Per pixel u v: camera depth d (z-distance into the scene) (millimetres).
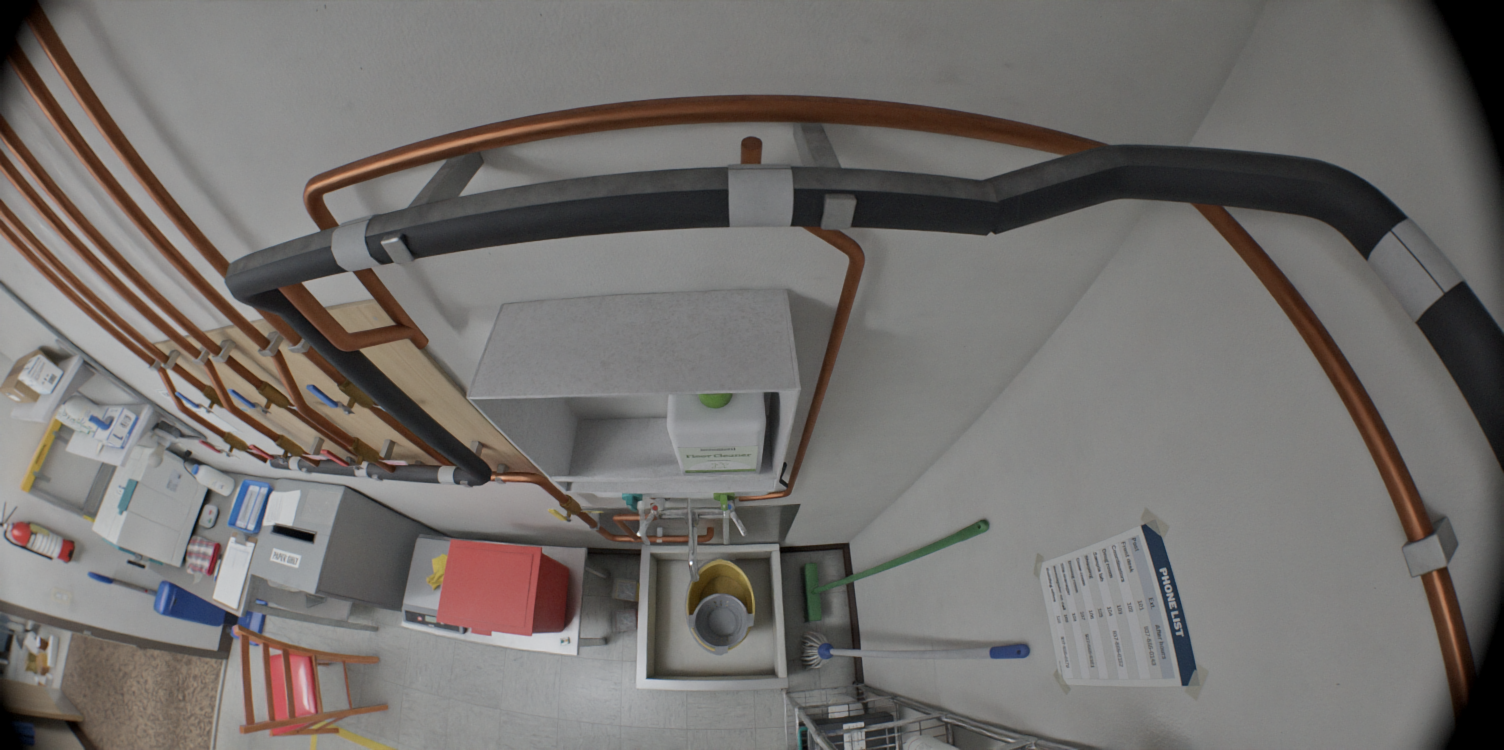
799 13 252
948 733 779
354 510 1232
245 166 271
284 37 188
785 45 274
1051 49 248
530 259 451
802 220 258
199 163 244
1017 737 534
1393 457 95
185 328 392
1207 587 282
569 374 440
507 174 356
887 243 449
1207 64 210
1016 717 578
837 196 241
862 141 346
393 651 1594
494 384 434
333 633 1592
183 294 391
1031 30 238
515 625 1100
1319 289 172
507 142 280
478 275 464
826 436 870
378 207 360
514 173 356
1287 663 165
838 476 1084
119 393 634
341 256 244
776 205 246
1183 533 329
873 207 247
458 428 782
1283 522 206
